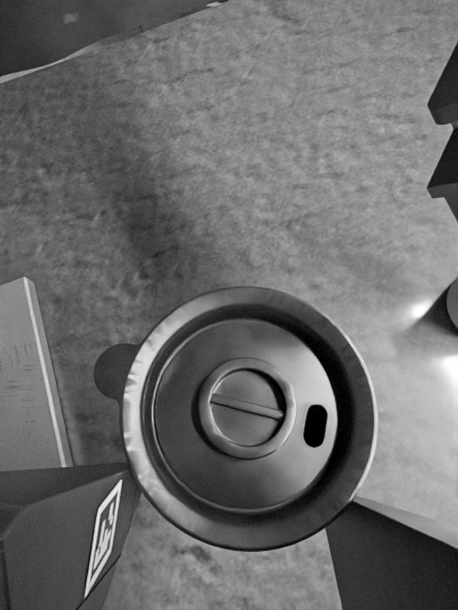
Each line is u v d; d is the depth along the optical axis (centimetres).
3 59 38.5
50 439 27.6
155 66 38.4
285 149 34.3
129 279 32.2
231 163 34.4
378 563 9.1
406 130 33.7
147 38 39.6
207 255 32.1
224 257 31.9
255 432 12.7
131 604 25.5
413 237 30.9
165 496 11.3
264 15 38.9
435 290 29.5
